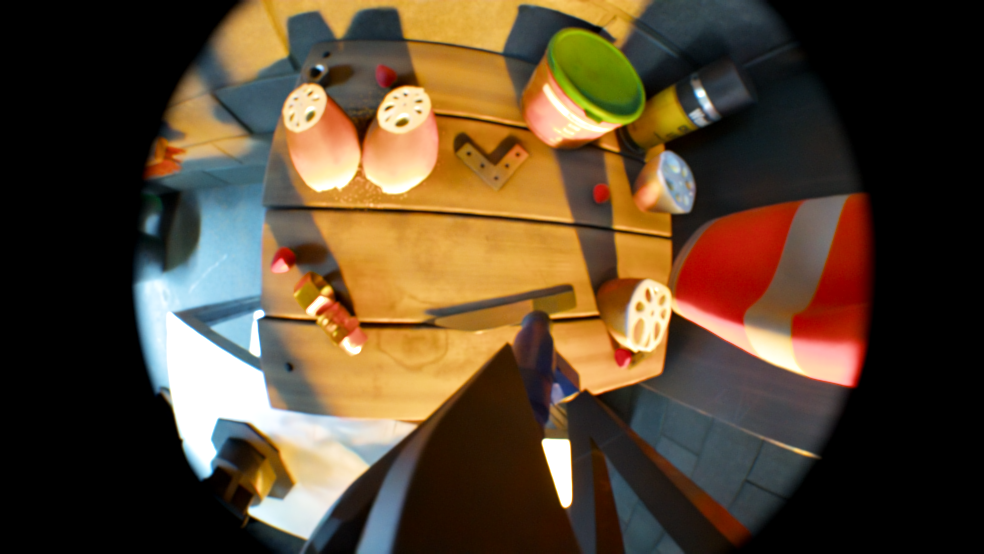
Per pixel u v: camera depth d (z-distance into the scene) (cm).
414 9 19.7
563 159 30.6
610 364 32.9
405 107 17.4
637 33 21.5
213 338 27.5
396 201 24.6
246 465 21.6
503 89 28.2
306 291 18.7
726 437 50.7
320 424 32.5
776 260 17.0
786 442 15.5
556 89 21.2
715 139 30.6
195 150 33.0
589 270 31.6
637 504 75.9
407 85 24.6
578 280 31.1
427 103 17.9
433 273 25.8
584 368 31.5
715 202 32.2
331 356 22.2
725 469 46.5
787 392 18.1
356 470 33.9
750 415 22.6
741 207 27.8
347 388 22.6
